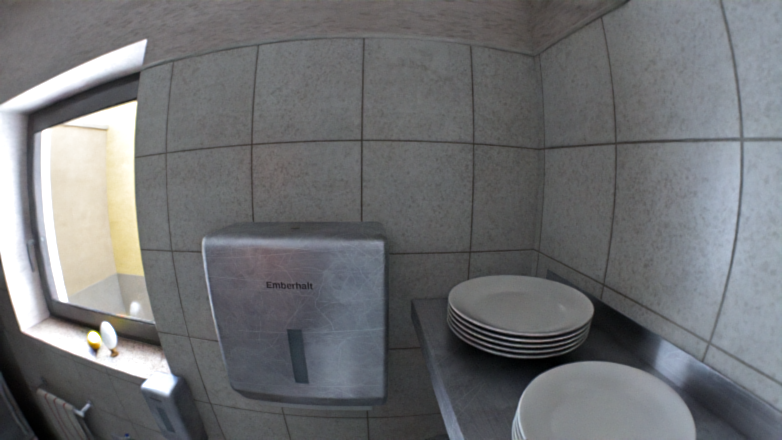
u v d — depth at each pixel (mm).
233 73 491
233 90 496
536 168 566
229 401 599
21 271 554
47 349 534
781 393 80
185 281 545
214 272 418
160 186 510
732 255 160
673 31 193
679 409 137
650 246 282
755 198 133
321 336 447
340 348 452
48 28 379
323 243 427
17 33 350
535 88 540
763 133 116
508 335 322
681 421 125
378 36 500
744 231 146
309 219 548
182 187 516
